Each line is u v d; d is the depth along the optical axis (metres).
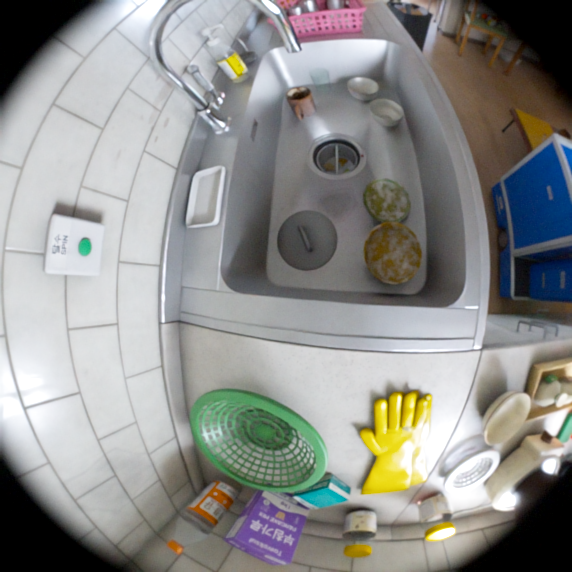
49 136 0.094
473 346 0.246
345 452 0.298
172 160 0.343
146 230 0.318
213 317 0.382
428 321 0.278
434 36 0.800
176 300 0.395
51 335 0.140
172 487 0.283
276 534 0.190
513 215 0.627
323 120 0.533
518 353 0.204
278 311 0.347
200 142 0.395
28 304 0.109
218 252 0.383
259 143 0.468
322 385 0.319
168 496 0.257
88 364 0.195
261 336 0.351
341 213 0.516
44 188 0.114
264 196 0.526
